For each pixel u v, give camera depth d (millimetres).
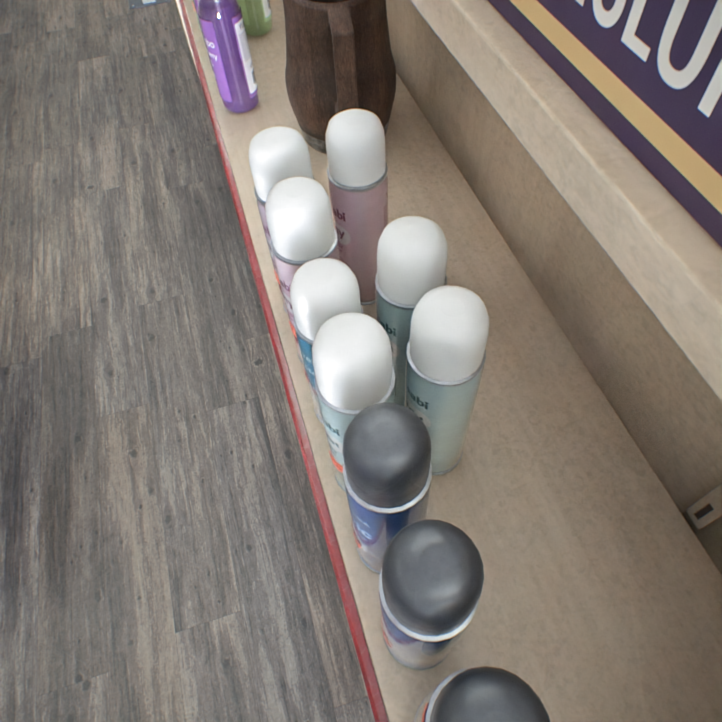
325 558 1633
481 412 488
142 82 3089
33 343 2118
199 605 1577
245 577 1613
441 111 721
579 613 396
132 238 2410
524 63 273
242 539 1674
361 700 1434
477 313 313
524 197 573
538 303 551
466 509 441
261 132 414
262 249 609
